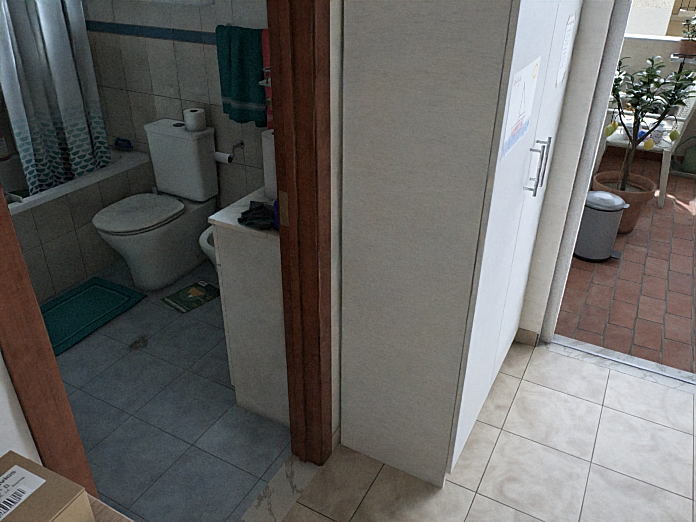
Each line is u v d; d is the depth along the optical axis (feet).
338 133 5.116
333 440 6.859
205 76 9.574
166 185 10.386
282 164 5.027
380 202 5.202
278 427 7.269
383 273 5.544
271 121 8.982
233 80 8.776
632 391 7.918
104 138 10.341
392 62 4.565
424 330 5.606
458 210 4.855
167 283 10.152
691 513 6.230
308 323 5.755
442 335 5.525
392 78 4.624
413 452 6.456
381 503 6.302
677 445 7.073
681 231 12.343
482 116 4.403
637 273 10.753
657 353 8.658
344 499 6.343
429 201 4.952
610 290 10.217
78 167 9.938
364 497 6.372
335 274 5.798
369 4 4.450
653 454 6.945
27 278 2.679
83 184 9.823
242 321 6.773
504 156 4.688
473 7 4.091
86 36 9.491
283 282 5.672
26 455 2.957
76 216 9.904
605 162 16.182
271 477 6.593
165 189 10.449
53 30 9.008
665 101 11.417
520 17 4.030
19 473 2.501
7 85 8.606
